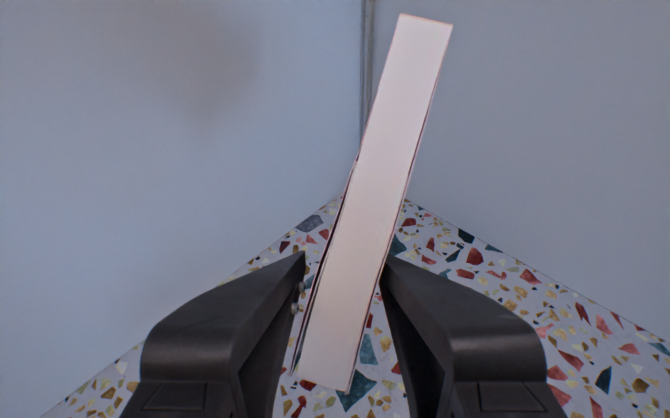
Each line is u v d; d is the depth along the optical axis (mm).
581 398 537
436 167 749
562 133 526
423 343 108
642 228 520
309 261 756
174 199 542
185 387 67
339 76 687
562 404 533
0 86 334
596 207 552
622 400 533
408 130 120
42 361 510
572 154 533
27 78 346
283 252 778
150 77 430
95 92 394
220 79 501
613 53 431
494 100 574
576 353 587
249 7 480
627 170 492
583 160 526
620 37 418
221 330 71
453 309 80
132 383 587
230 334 70
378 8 633
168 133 482
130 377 595
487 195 693
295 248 785
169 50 431
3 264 410
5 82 335
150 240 547
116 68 398
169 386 67
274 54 548
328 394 560
